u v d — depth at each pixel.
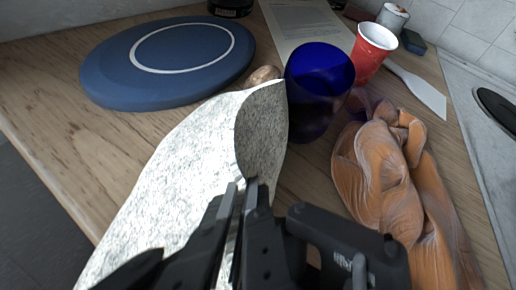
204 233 0.069
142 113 0.171
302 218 0.076
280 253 0.056
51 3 0.198
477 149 0.294
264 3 0.439
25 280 0.300
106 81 0.167
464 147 0.276
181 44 0.229
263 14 0.394
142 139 0.155
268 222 0.074
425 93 0.349
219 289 0.102
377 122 0.214
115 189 0.128
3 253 0.258
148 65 0.192
